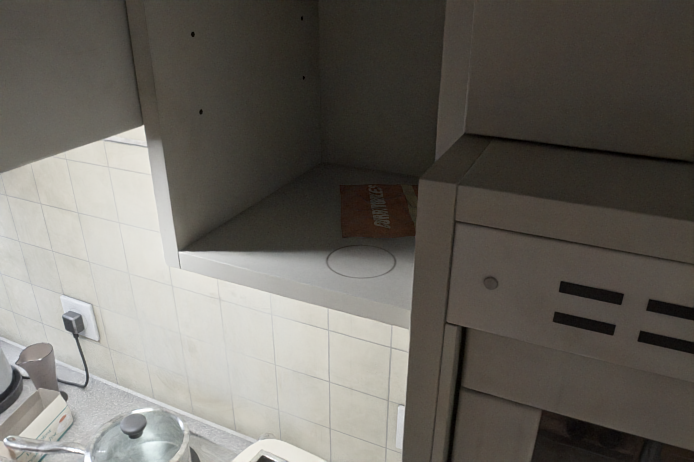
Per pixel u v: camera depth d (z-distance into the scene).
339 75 0.642
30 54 0.338
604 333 0.239
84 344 1.127
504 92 0.290
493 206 0.238
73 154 0.909
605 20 0.257
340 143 0.677
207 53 0.462
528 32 0.273
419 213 0.255
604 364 0.257
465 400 0.300
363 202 0.562
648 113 0.265
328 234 0.507
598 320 0.239
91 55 0.380
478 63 0.289
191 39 0.441
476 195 0.239
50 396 1.019
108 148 0.868
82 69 0.375
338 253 0.473
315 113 0.661
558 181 0.245
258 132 0.556
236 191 0.539
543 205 0.229
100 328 1.078
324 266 0.453
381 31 0.601
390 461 0.877
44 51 0.346
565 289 0.239
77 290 1.060
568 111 0.280
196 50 0.449
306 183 0.628
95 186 0.917
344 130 0.668
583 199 0.226
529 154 0.281
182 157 0.458
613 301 0.232
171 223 0.465
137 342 1.042
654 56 0.254
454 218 0.249
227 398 0.991
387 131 0.644
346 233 0.503
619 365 0.254
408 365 0.293
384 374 0.809
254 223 0.528
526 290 0.248
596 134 0.279
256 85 0.537
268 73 0.553
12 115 0.335
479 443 0.308
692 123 0.258
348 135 0.668
